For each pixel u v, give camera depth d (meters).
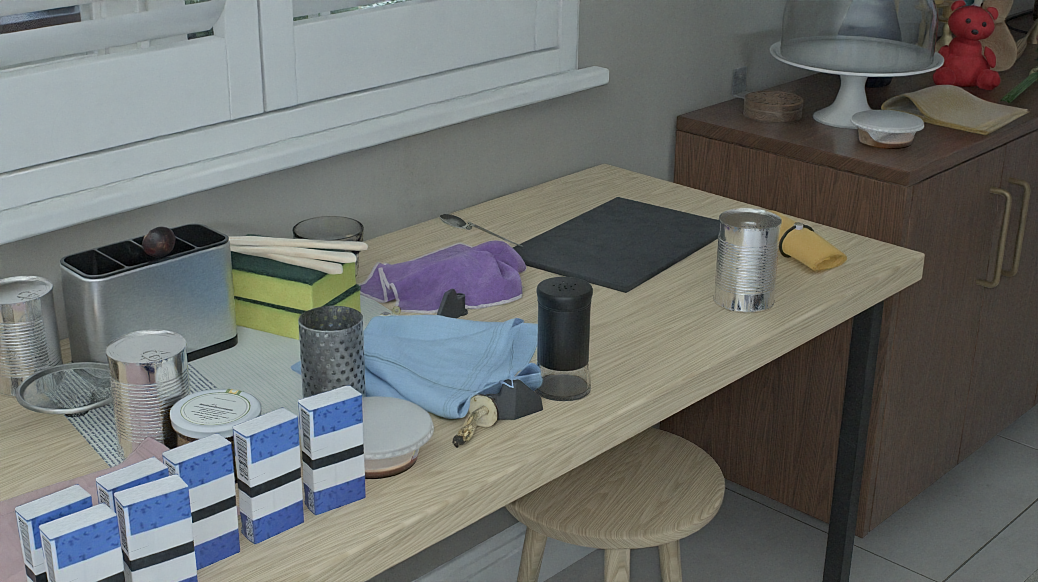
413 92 1.910
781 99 2.341
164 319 1.485
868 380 1.923
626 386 1.480
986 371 2.532
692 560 2.510
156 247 1.449
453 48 1.950
